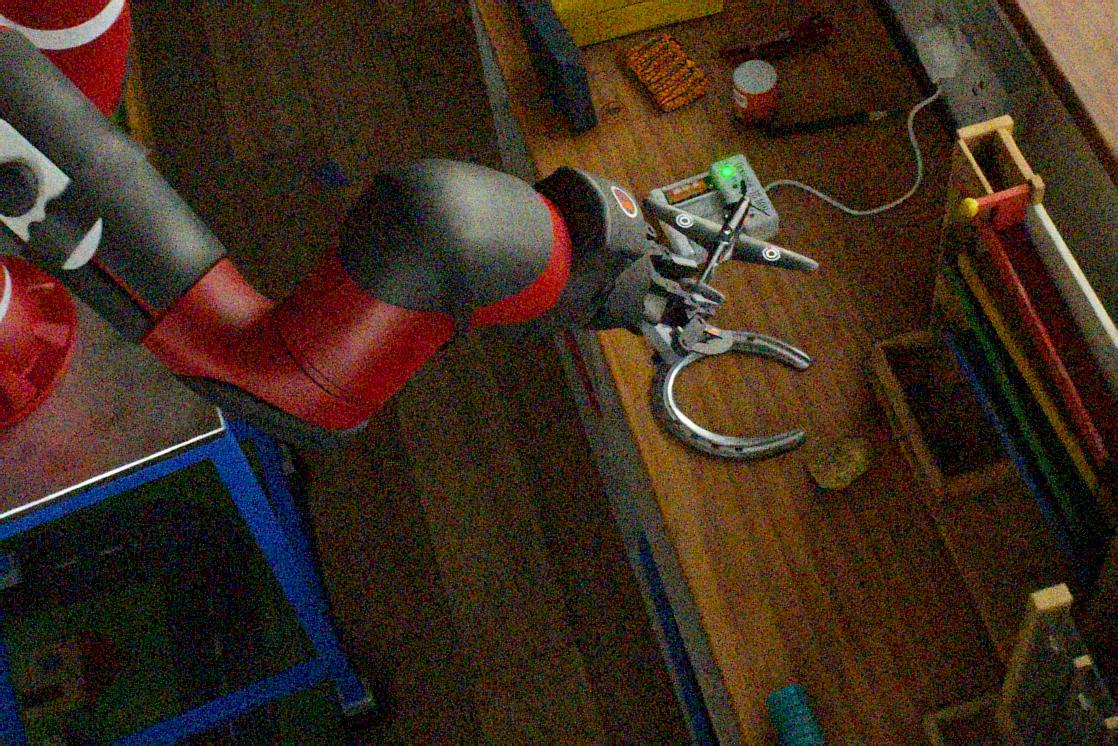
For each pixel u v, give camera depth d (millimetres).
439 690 2191
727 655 1383
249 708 2002
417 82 2827
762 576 1420
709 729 2020
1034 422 1319
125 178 973
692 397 1530
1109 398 1201
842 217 1629
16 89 964
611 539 2291
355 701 2095
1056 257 1233
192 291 973
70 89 990
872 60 1743
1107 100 1330
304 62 2884
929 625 1378
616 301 1063
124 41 1368
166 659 2256
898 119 1693
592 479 2348
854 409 1504
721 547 1440
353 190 2704
